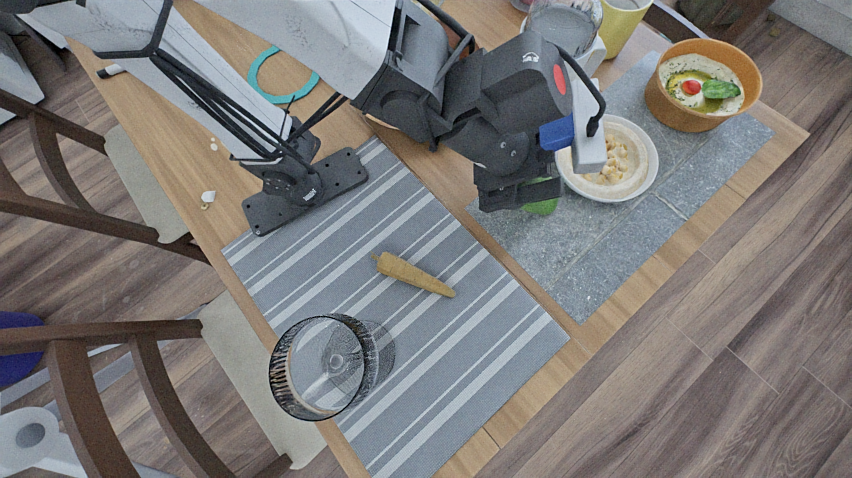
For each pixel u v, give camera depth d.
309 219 0.522
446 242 0.497
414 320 0.466
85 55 0.662
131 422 1.148
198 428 1.130
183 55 0.264
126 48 0.241
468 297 0.471
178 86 0.259
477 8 0.640
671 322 1.145
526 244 0.491
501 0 0.643
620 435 1.052
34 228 1.405
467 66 0.271
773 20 1.493
